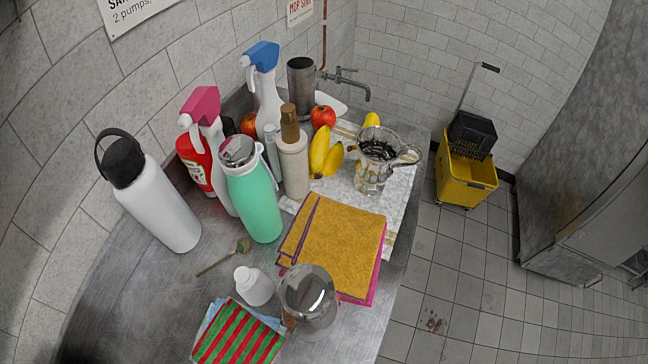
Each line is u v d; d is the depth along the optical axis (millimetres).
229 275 412
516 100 1218
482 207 1558
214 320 348
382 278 417
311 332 203
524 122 1283
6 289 102
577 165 834
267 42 379
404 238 463
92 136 267
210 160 424
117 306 343
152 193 301
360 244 435
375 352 341
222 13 442
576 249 823
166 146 441
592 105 721
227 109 565
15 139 126
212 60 480
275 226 421
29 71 121
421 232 1452
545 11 741
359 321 373
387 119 668
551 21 755
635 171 391
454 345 1041
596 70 660
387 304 389
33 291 162
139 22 267
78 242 268
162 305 363
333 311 207
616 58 470
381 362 1020
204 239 450
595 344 777
